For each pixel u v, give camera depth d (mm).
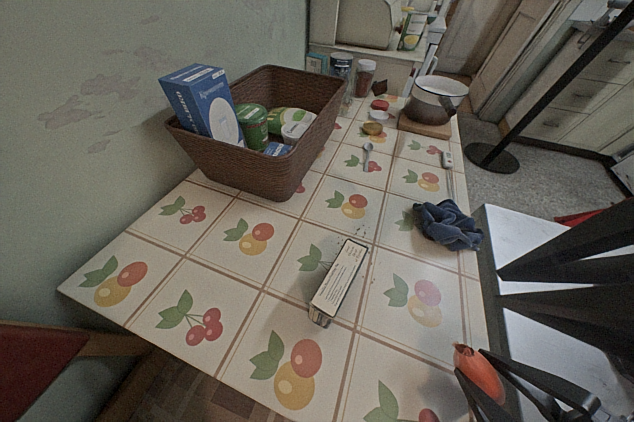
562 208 1499
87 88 269
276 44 625
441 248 368
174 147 416
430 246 369
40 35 222
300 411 227
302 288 312
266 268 329
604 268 103
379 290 315
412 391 242
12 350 243
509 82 1999
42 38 224
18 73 217
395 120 662
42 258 283
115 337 395
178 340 263
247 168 344
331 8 701
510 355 282
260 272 325
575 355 284
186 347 259
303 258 343
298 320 284
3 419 257
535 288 343
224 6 419
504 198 1537
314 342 269
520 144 2035
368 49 778
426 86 652
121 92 305
